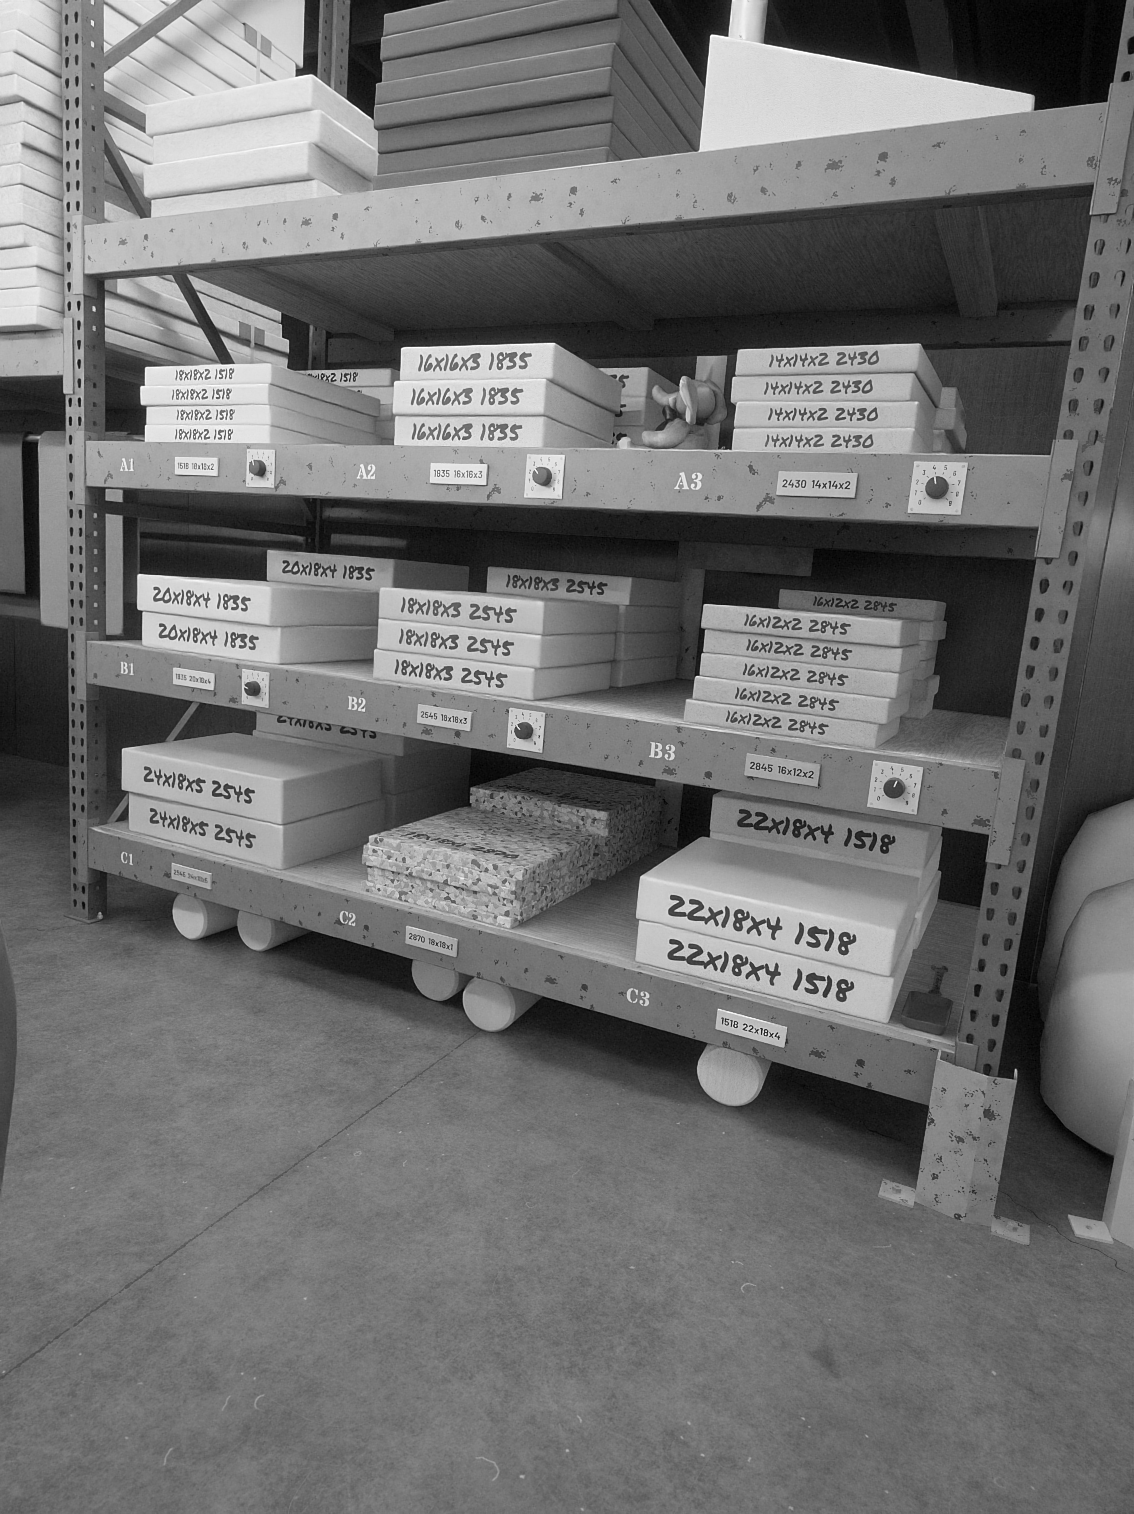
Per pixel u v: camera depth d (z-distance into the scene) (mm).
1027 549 2621
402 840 2493
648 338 3008
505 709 2231
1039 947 3045
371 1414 1324
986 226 2075
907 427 1833
